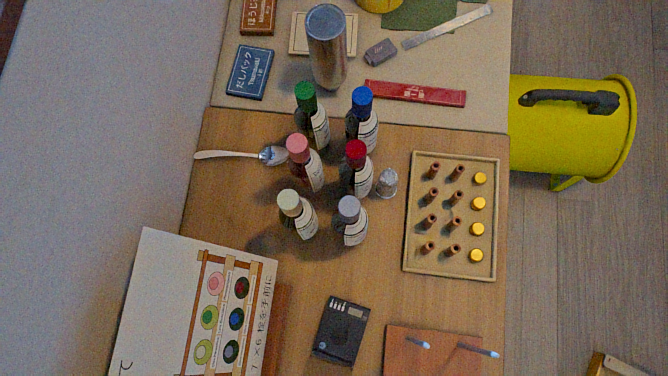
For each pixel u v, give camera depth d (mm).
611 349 1556
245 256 782
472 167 905
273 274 846
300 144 684
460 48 1000
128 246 728
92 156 609
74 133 568
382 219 893
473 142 924
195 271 688
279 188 919
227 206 914
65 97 545
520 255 1649
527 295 1612
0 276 478
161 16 755
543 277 1625
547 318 1590
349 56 994
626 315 1581
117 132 662
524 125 1375
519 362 1559
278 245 889
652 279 1607
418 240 874
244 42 1030
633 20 1863
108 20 613
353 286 863
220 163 938
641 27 1854
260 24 1019
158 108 778
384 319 845
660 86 1785
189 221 910
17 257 498
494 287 850
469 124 955
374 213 896
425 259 864
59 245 563
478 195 891
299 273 874
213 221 908
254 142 946
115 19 629
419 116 965
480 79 980
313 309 856
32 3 481
